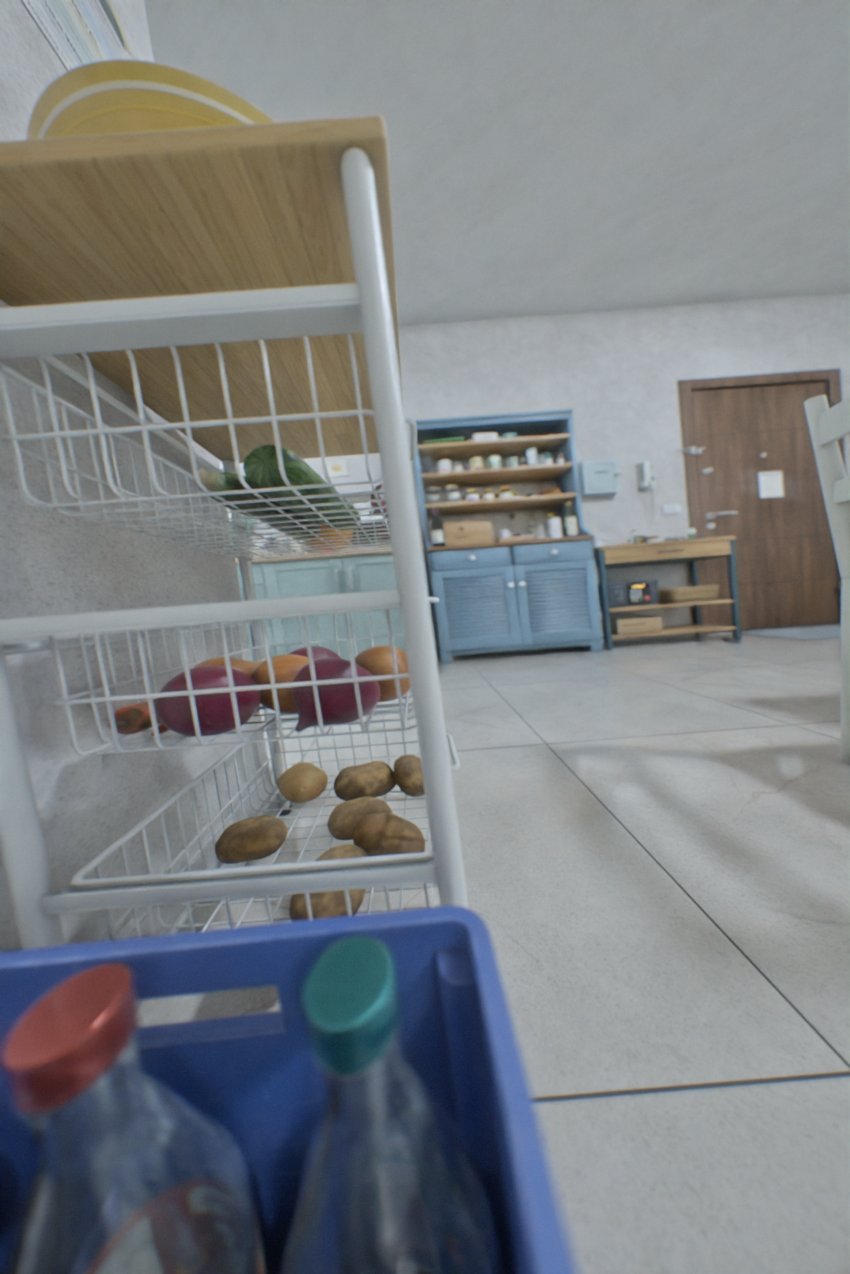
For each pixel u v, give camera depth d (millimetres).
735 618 2077
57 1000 123
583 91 1265
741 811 552
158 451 483
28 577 298
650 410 2312
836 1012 291
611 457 2328
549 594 2024
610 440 2321
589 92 1269
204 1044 171
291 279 284
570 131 1372
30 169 204
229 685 256
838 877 419
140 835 374
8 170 204
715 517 2359
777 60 1225
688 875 439
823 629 2222
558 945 364
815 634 2063
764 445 2333
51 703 303
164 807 348
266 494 283
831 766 660
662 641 2270
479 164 1454
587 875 451
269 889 239
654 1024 292
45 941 238
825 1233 194
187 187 218
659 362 2293
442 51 1148
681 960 340
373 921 175
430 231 1702
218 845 404
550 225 1717
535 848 506
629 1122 240
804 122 1399
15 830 231
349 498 595
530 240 1782
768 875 430
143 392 408
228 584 620
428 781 232
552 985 327
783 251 1949
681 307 2273
